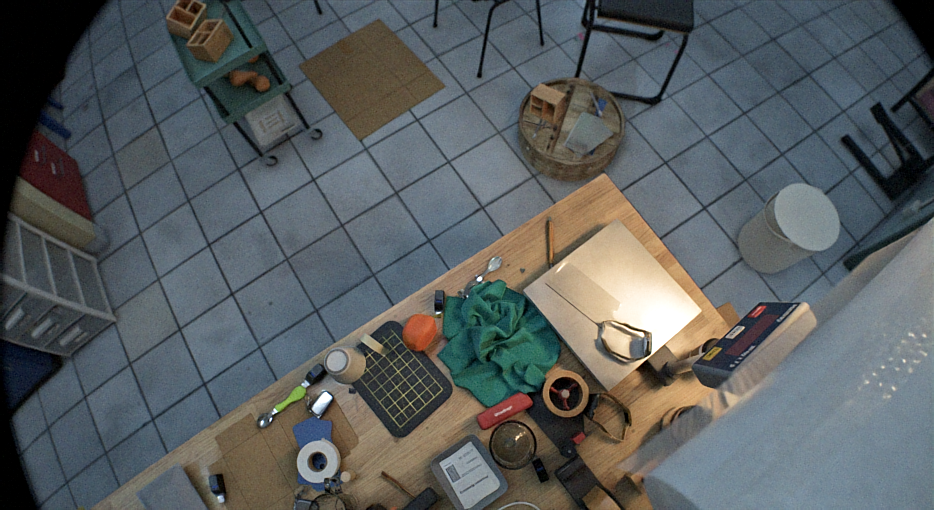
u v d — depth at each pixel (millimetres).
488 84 2228
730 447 326
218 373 1850
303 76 2242
